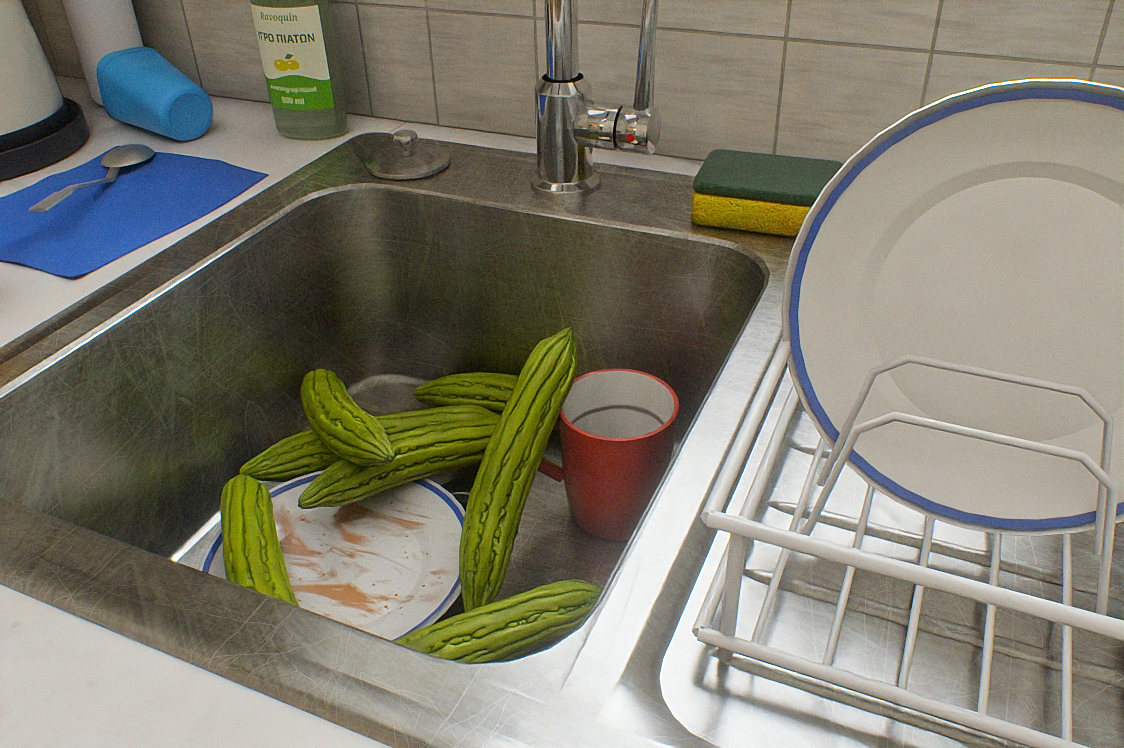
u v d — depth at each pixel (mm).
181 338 618
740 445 342
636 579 380
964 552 392
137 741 327
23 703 342
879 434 398
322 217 726
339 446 607
